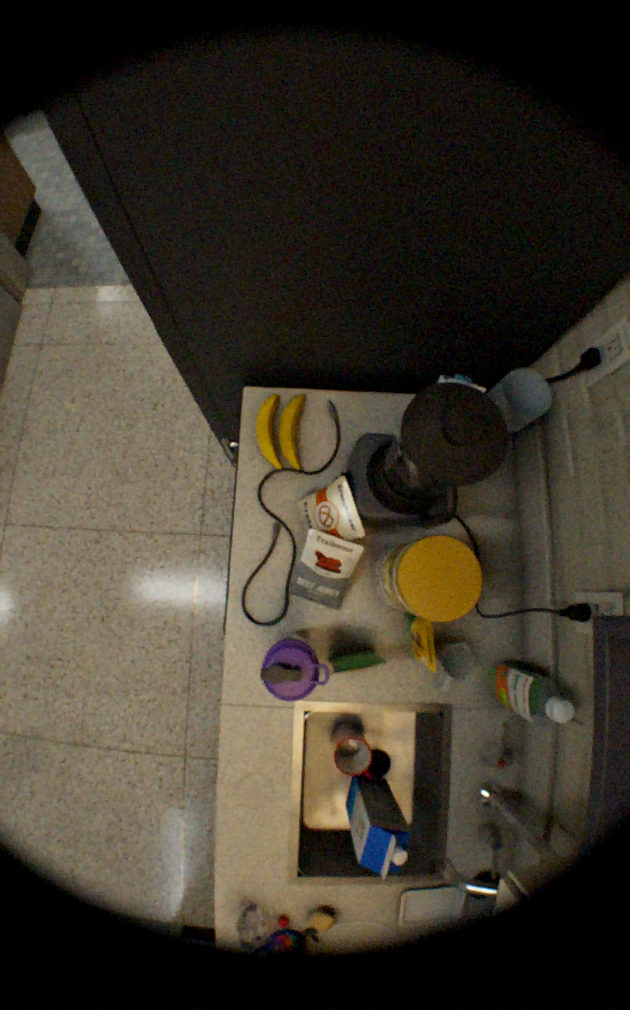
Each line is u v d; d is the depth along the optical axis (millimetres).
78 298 1995
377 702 791
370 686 798
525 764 752
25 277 1999
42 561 1720
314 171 436
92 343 1945
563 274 564
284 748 770
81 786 1526
